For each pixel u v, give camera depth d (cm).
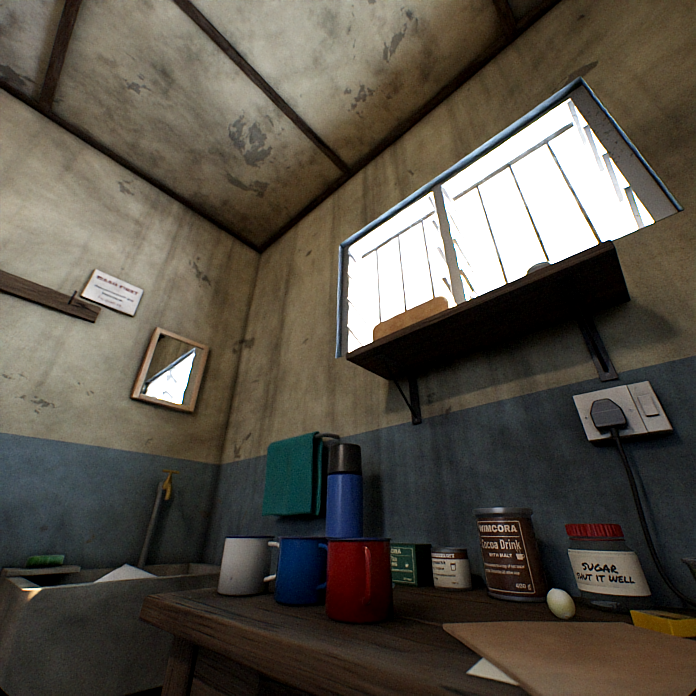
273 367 154.5
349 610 37.0
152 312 155.1
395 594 54.4
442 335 79.3
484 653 26.6
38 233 131.9
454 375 88.7
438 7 118.4
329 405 118.2
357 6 118.7
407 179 138.5
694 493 52.0
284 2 118.0
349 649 28.9
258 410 149.3
